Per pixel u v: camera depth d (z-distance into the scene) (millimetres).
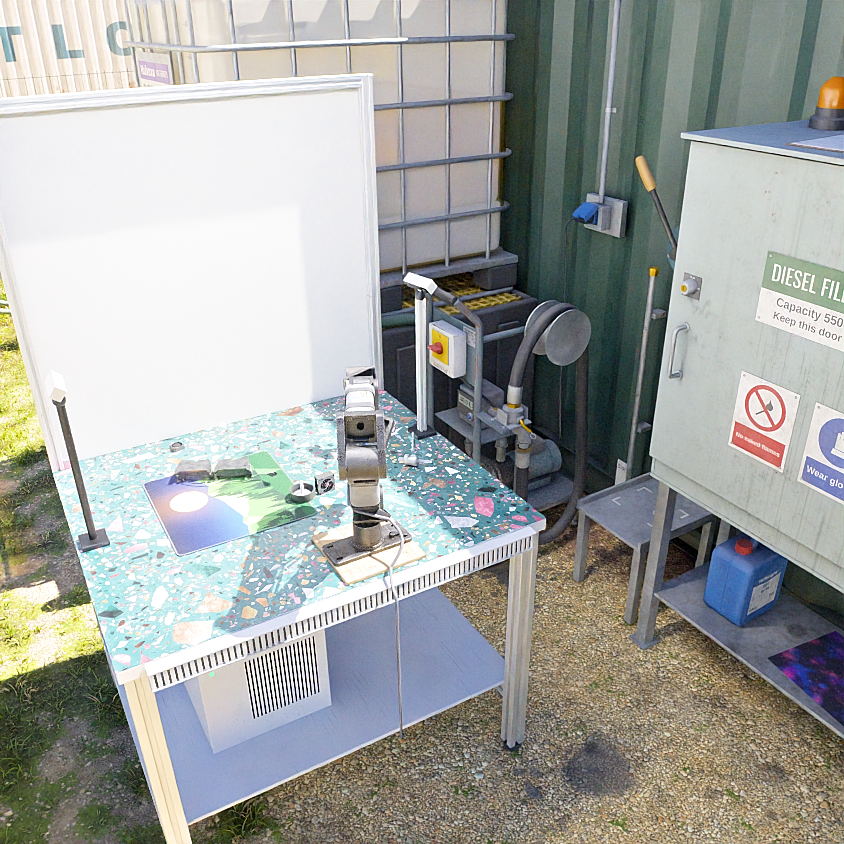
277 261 2154
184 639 1500
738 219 1778
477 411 2624
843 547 1754
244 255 2102
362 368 1739
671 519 2331
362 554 1696
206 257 2053
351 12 2489
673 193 2554
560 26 2772
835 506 1746
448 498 1919
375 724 1984
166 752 1571
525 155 3152
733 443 1952
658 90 2461
